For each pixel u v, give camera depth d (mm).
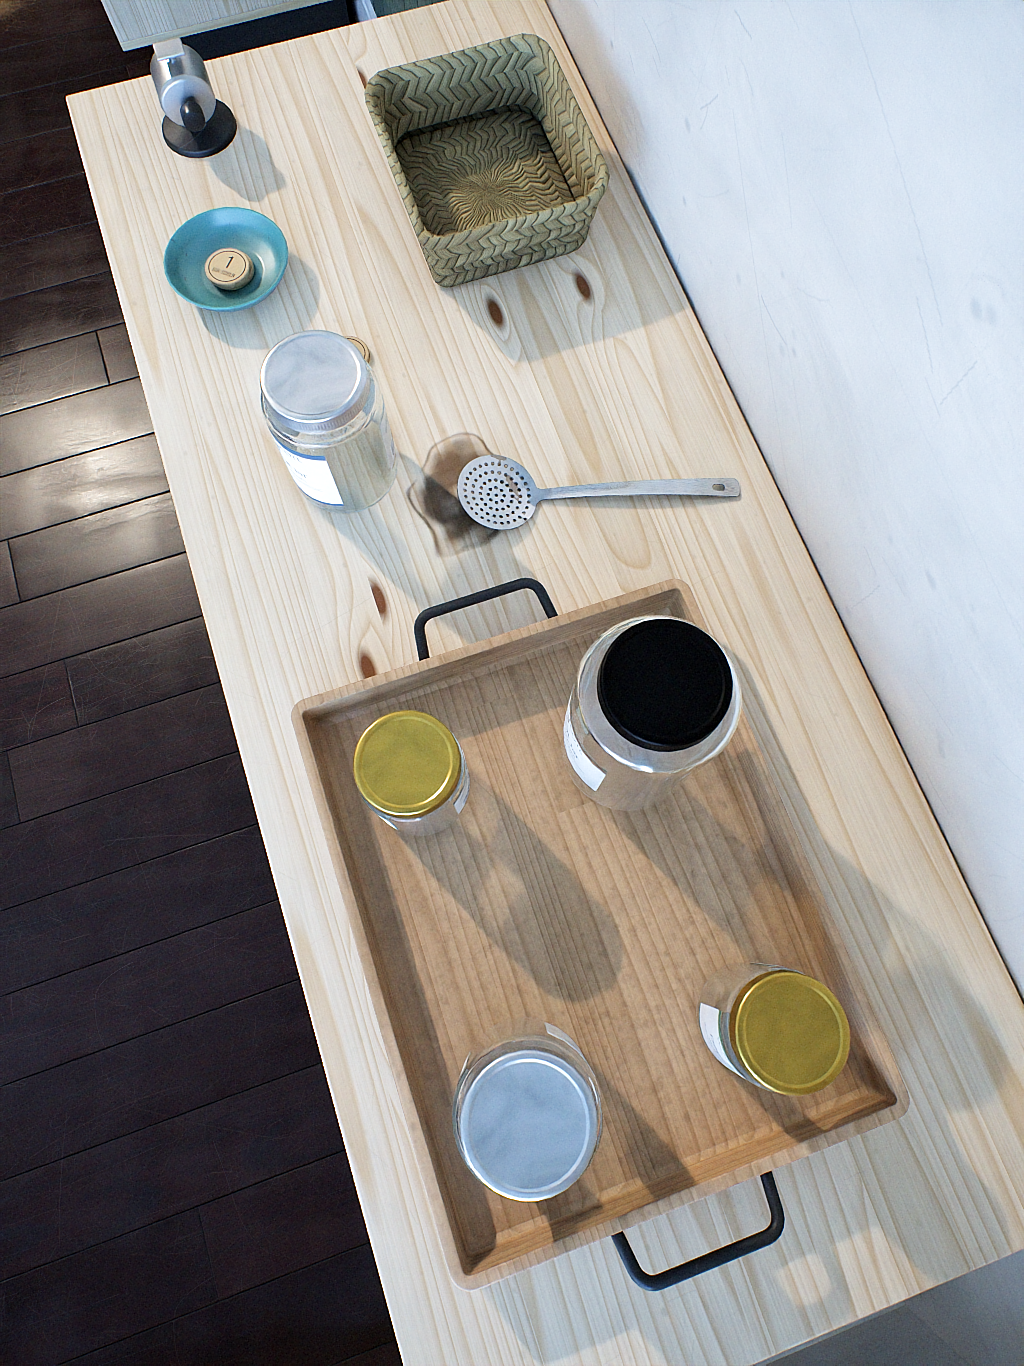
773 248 608
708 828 625
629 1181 562
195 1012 1342
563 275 764
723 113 614
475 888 611
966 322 453
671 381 735
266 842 627
